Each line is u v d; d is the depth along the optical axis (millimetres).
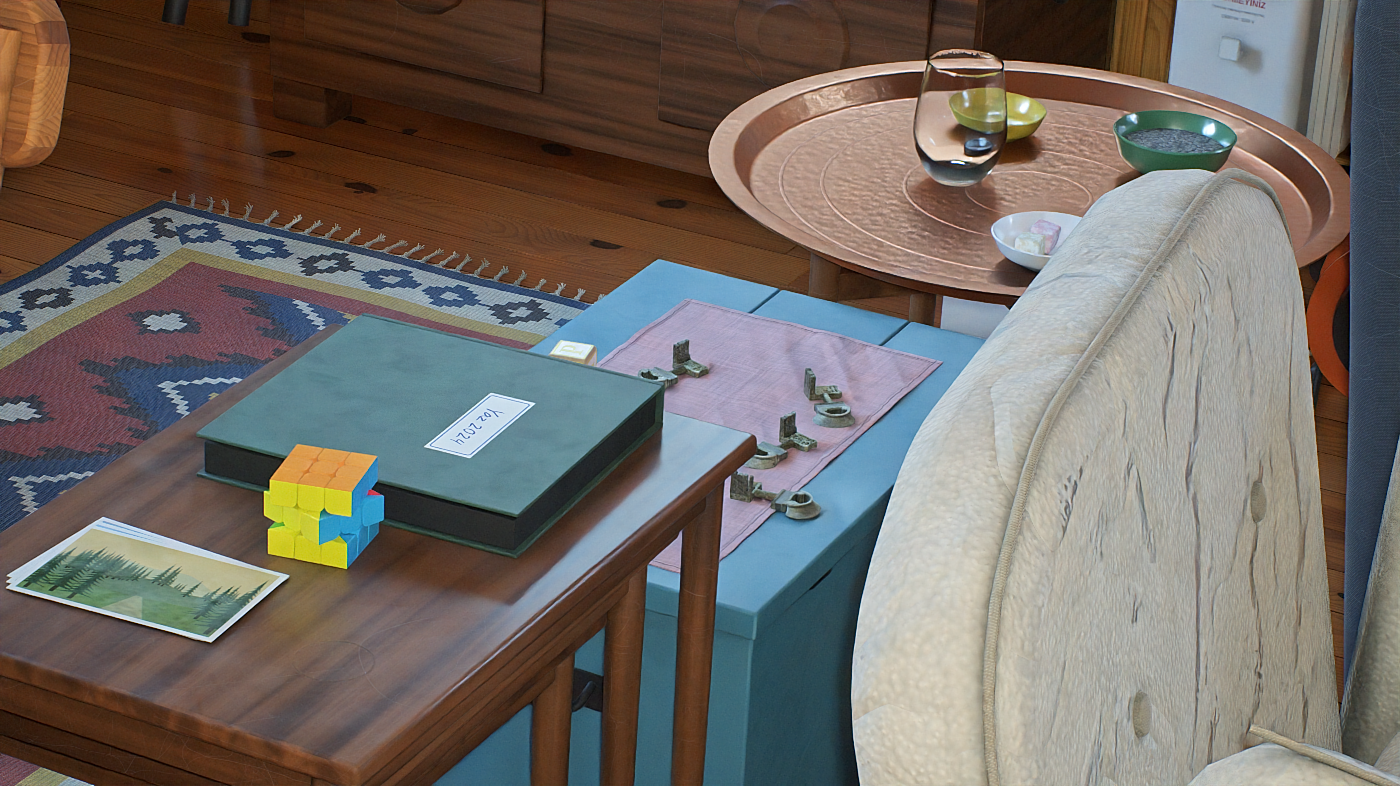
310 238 4114
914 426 2900
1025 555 1716
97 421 3643
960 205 3343
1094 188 3401
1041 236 3214
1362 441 2716
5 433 3605
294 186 4271
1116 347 1871
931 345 3051
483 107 4314
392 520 2346
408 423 2412
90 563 2272
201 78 4597
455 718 2217
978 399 1799
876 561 1733
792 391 2946
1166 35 4481
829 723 2814
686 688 2570
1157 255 1959
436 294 3984
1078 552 1770
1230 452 2054
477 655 2192
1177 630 1942
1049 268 1993
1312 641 2240
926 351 3038
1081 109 3601
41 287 3947
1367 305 2672
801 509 2738
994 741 1676
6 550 2287
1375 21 2590
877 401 2935
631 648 2523
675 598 2623
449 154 4393
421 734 2129
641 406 2459
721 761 2674
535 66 4250
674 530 2462
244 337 3851
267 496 2299
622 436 2449
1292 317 2200
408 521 2341
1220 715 2025
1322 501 3625
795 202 3329
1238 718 2064
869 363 3007
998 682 1683
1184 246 2002
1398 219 2625
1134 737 1860
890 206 3332
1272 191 2200
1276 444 2158
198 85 4572
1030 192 3383
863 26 4024
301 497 2274
